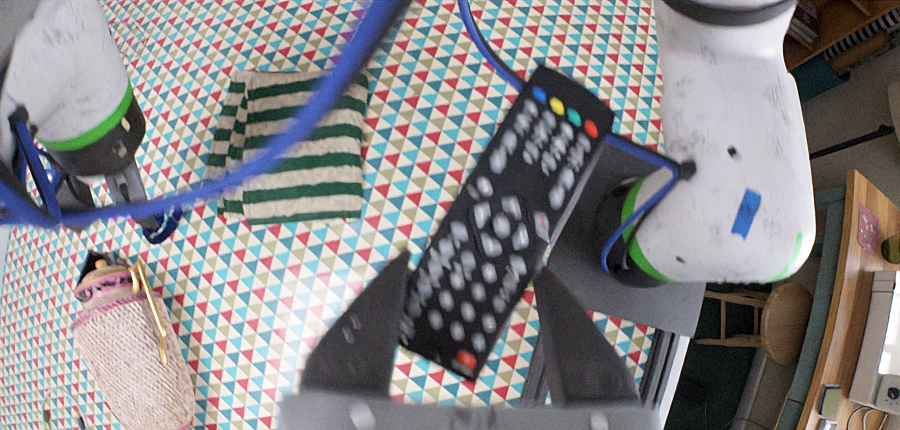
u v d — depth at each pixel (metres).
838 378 0.738
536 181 0.160
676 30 0.237
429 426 0.090
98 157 0.215
